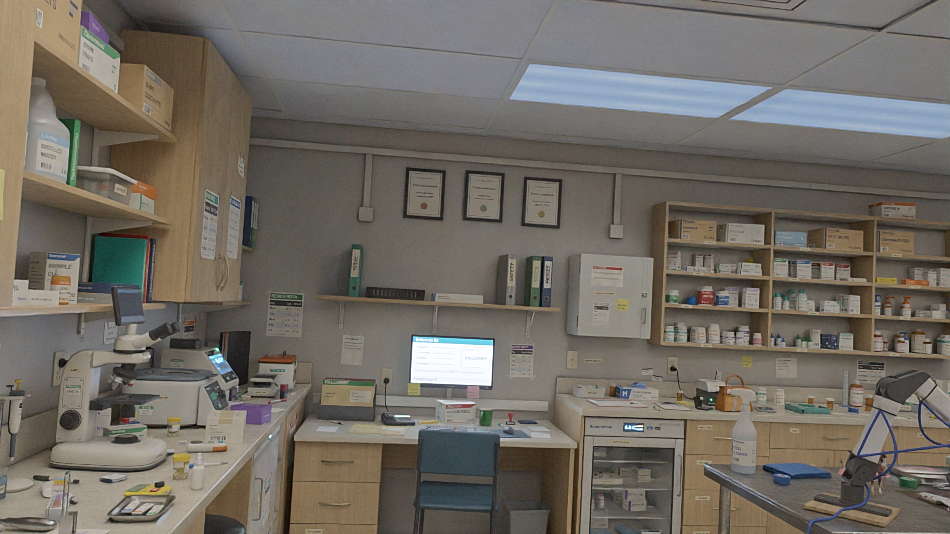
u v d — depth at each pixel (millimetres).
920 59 2692
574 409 3810
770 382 4453
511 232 4274
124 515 1544
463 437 3212
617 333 4050
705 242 4204
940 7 2248
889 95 3118
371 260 4157
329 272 4122
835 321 4520
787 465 2498
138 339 2026
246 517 2542
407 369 4158
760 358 4451
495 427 3902
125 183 2209
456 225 4232
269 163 4103
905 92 3083
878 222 4466
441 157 4212
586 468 3669
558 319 4290
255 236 4025
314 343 4094
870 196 4597
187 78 2604
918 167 4533
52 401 2229
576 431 3744
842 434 3851
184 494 1780
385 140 4197
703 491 3734
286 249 4095
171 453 2181
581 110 3632
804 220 4521
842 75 2911
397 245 4181
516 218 4282
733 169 4480
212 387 2733
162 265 2565
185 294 2573
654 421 3727
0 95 1295
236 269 3303
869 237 4390
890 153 4198
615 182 4350
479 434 3215
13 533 1448
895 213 4406
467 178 4237
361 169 4171
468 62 2993
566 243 4317
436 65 3054
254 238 4001
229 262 3156
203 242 2708
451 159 4220
